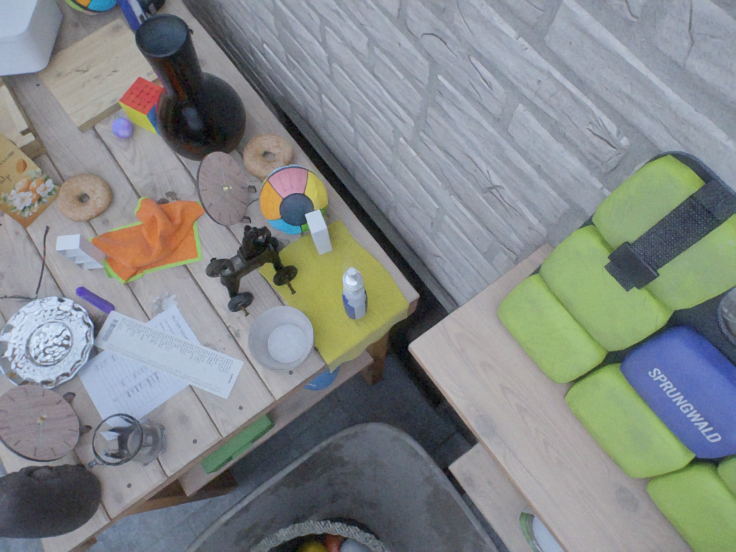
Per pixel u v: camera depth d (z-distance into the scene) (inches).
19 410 29.43
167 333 33.93
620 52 14.84
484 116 22.58
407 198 35.88
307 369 33.17
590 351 18.94
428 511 49.10
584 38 15.64
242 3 41.03
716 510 17.51
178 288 35.00
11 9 38.07
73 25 42.35
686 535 18.96
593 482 20.42
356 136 37.36
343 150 41.73
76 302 33.82
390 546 53.49
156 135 38.90
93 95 39.23
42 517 25.75
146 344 33.70
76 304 33.75
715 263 14.27
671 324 17.17
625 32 14.51
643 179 14.90
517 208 24.40
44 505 25.77
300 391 50.37
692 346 15.88
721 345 16.19
